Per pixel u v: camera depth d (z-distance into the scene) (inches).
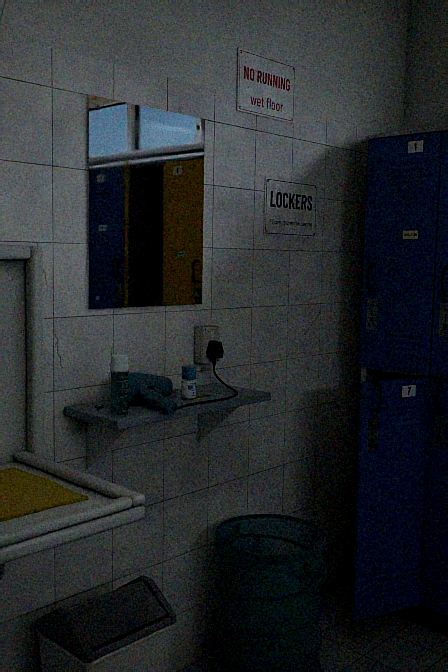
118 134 80.57
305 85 103.78
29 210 73.80
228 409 89.95
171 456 91.09
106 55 78.90
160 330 87.96
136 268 84.05
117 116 80.27
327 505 116.96
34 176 73.88
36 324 71.68
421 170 101.49
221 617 91.87
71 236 77.68
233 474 99.84
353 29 110.91
